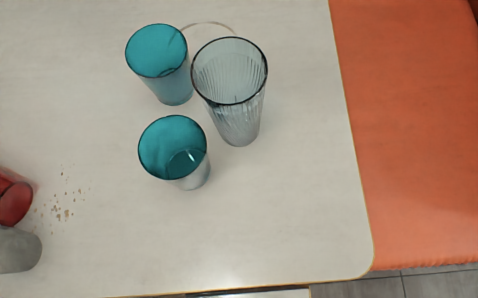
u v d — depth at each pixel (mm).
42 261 494
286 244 482
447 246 751
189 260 483
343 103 545
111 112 564
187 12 619
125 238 498
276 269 472
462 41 903
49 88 586
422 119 837
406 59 893
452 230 755
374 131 837
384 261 754
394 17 934
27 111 574
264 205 501
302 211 495
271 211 497
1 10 647
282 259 476
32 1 650
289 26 597
